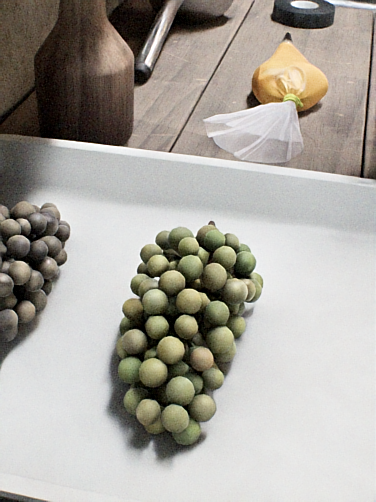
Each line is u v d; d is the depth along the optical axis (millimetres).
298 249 541
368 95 808
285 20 951
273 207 564
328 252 539
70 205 580
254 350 454
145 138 683
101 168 579
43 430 397
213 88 780
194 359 394
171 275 414
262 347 456
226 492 368
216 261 434
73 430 398
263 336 464
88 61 603
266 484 373
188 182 570
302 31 939
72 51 602
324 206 557
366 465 384
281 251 538
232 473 378
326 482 374
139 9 990
